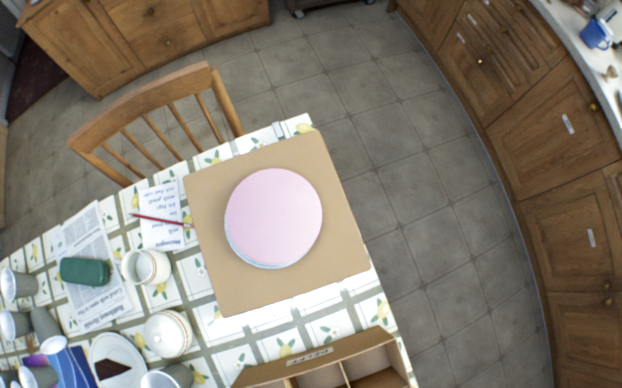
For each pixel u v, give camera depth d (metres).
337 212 0.574
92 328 0.551
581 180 0.774
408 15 1.438
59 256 0.584
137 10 1.055
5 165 1.448
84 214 0.606
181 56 1.554
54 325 0.524
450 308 1.276
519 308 1.261
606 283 0.702
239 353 0.554
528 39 0.765
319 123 1.458
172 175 0.628
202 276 0.585
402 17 1.596
